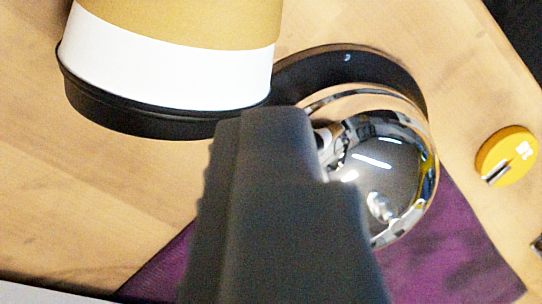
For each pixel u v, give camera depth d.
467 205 0.440
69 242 0.306
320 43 0.318
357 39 0.328
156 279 0.340
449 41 0.359
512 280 0.521
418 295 0.463
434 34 0.351
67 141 0.280
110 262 0.323
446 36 0.356
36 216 0.291
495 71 0.389
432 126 0.387
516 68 0.397
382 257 0.421
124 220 0.315
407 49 0.347
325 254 0.058
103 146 0.289
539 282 0.550
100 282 0.327
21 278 0.303
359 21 0.322
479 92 0.392
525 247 0.510
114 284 0.332
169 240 0.334
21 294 0.292
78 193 0.295
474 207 0.450
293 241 0.061
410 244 0.432
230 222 0.065
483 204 0.453
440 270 0.464
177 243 0.334
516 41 1.697
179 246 0.336
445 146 0.402
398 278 0.445
